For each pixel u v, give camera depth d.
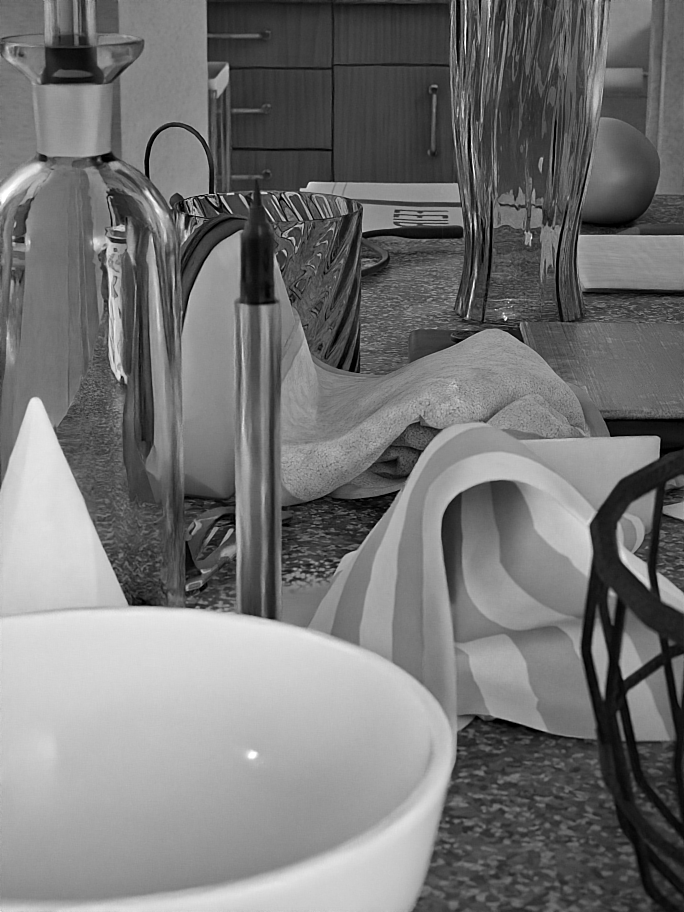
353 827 0.432
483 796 0.510
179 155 3.116
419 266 1.164
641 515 0.662
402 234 1.224
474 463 0.493
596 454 0.652
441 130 4.190
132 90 2.729
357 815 0.432
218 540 0.698
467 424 0.515
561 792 0.512
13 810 0.453
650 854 0.424
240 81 4.171
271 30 4.140
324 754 0.444
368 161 4.211
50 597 0.520
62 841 0.452
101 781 0.460
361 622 0.538
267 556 0.487
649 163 1.500
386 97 4.173
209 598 0.644
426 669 0.511
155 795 0.459
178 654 0.460
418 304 1.066
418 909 0.455
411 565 0.511
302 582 0.657
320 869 0.346
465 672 0.572
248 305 0.469
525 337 0.912
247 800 0.453
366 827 0.428
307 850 0.438
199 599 0.643
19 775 0.456
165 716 0.462
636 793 0.512
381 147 4.202
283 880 0.341
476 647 0.573
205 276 0.723
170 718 0.462
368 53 4.150
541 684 0.565
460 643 0.543
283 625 0.452
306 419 0.767
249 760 0.456
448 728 0.400
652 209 1.606
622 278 1.109
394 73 4.159
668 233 1.352
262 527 0.484
